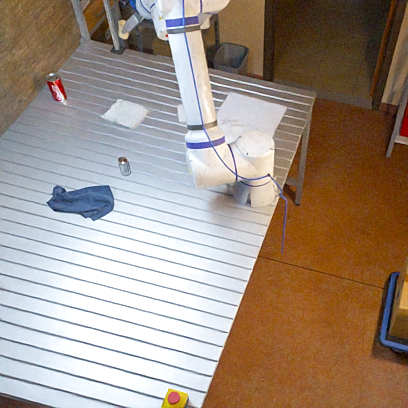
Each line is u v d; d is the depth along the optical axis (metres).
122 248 2.131
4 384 1.786
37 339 1.885
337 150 3.808
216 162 2.068
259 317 2.979
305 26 4.678
